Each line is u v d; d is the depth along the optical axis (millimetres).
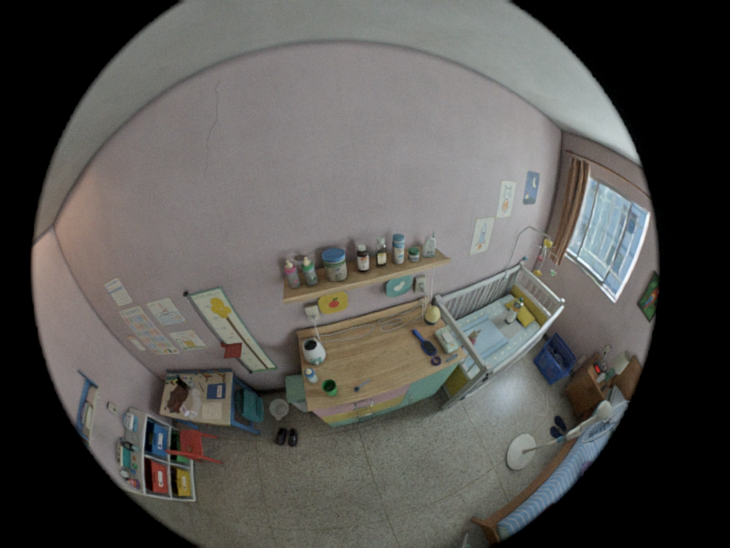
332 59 450
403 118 653
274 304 1054
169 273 772
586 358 754
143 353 1035
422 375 919
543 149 809
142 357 1061
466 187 908
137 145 376
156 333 953
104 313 696
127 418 494
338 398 880
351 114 615
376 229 942
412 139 717
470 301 1520
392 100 598
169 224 648
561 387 915
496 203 1017
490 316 1501
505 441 834
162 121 382
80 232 352
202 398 1085
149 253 673
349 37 368
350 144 690
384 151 732
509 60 241
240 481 813
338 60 456
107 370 580
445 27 209
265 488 806
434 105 624
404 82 548
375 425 1352
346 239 936
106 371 562
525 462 516
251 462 1017
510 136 741
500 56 248
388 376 953
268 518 519
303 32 300
